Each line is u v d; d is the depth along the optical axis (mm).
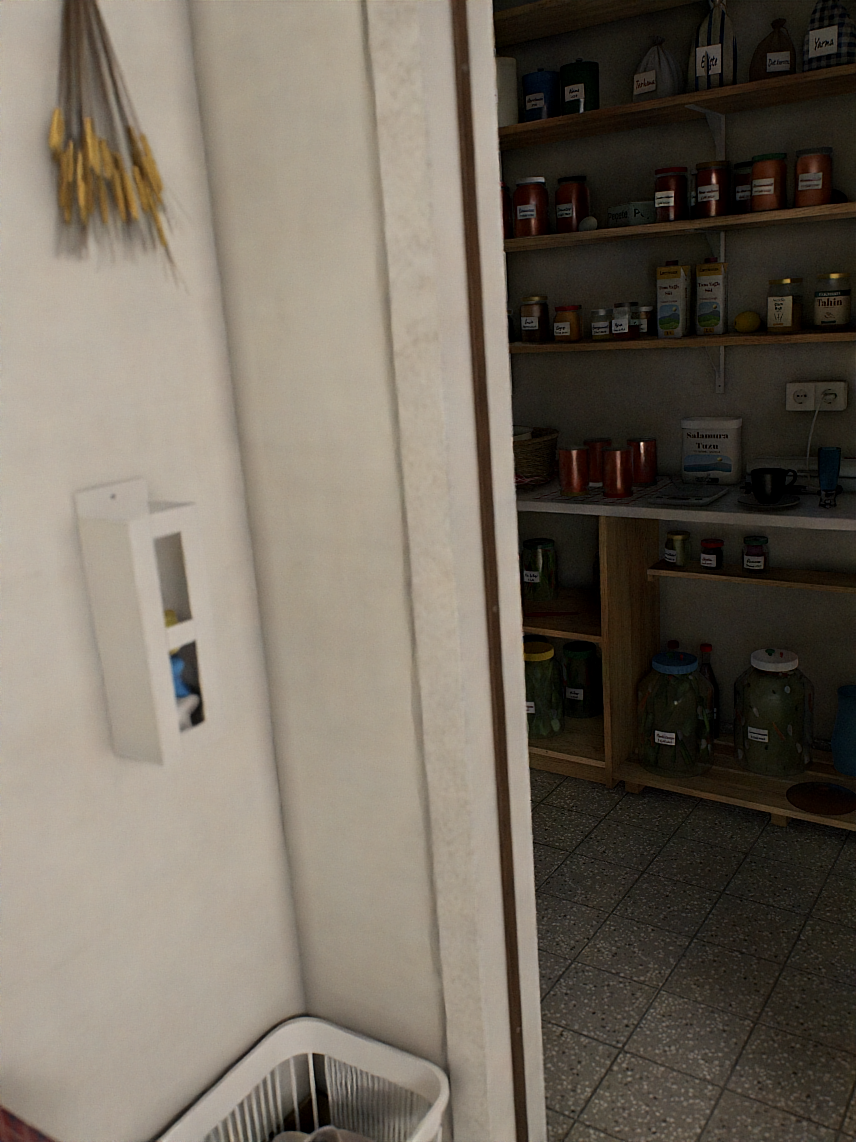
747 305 2827
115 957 1403
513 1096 1620
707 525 3053
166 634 1299
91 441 1297
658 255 2933
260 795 1623
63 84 1195
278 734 1628
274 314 1414
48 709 1278
